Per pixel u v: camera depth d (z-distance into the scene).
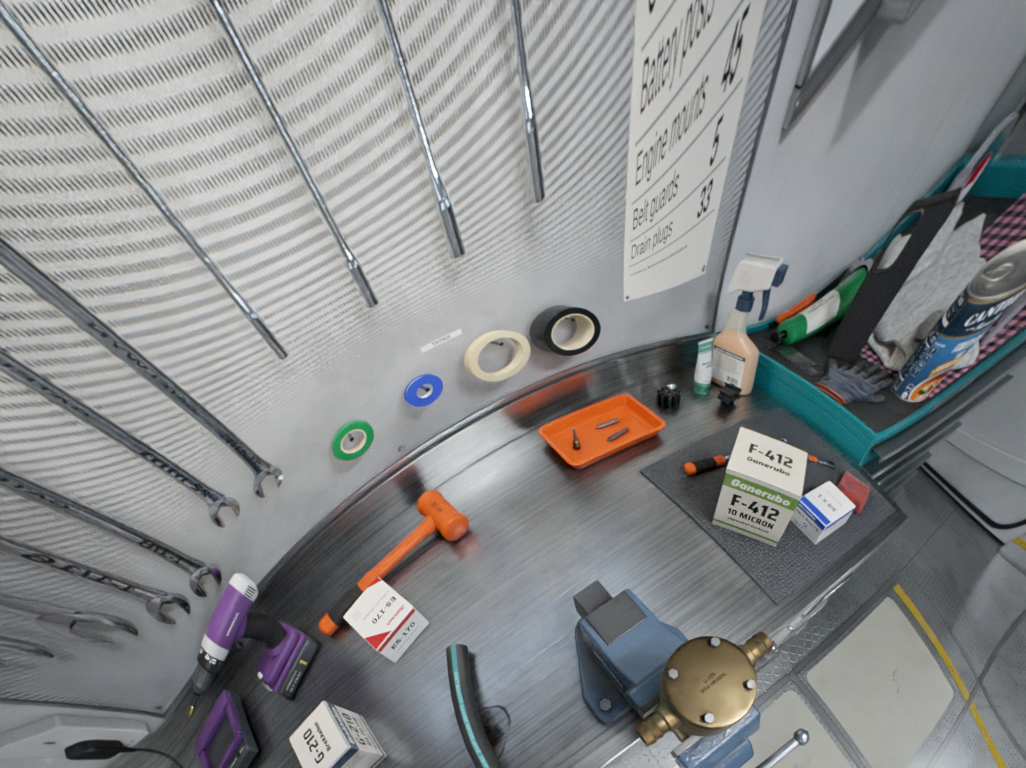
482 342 0.432
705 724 0.358
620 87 0.350
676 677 0.368
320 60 0.278
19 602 0.344
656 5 0.346
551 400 0.683
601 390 0.722
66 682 0.436
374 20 0.284
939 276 0.608
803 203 0.549
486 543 0.673
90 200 0.264
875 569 1.549
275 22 0.270
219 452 0.349
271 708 0.648
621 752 0.580
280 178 0.278
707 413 0.709
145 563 0.382
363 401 0.441
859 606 1.519
